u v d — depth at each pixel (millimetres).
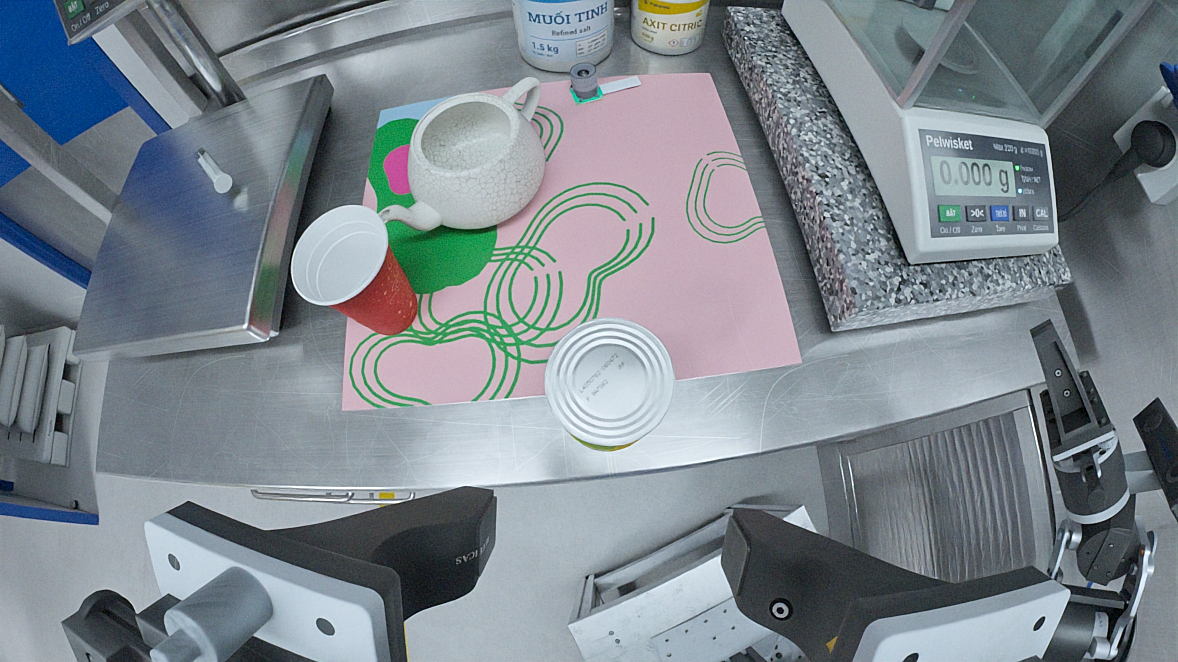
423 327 396
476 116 435
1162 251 248
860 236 351
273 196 358
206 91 538
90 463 1184
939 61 247
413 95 509
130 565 1051
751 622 643
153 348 321
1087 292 363
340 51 551
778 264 412
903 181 314
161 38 440
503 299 403
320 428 366
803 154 383
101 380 1318
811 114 403
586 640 653
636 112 480
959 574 590
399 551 84
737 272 407
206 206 360
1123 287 307
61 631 890
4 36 346
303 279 305
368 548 75
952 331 382
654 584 711
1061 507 392
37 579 959
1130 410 298
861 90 342
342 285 359
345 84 529
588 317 395
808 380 372
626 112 480
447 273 414
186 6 415
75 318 1330
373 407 370
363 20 516
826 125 398
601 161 455
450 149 448
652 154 457
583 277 408
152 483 1172
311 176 471
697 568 692
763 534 101
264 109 406
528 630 1051
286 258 403
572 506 1174
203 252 340
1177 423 231
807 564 87
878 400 362
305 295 291
